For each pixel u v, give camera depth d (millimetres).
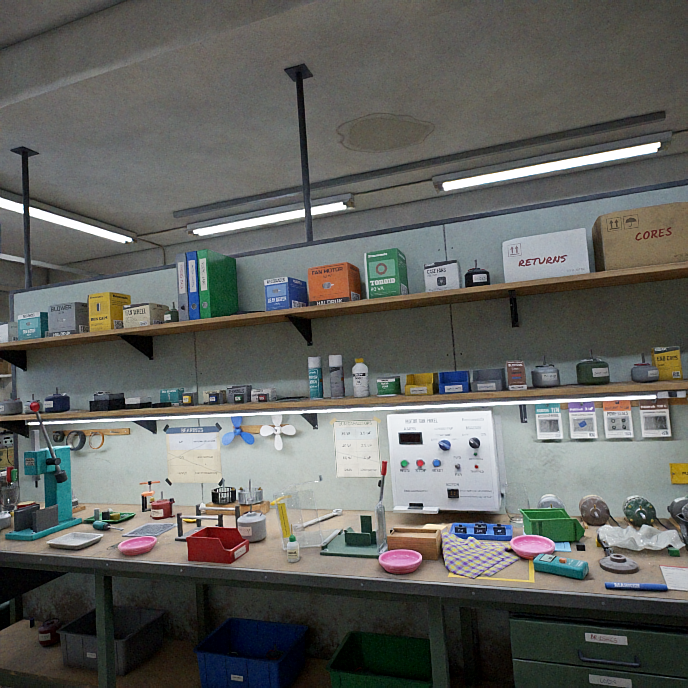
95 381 2558
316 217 4428
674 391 1498
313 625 2117
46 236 4434
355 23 1646
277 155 3133
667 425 1690
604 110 2847
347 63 2248
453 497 1786
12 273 5137
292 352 2194
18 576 2123
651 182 3598
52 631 2331
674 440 1705
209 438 2318
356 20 1632
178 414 2091
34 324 2435
